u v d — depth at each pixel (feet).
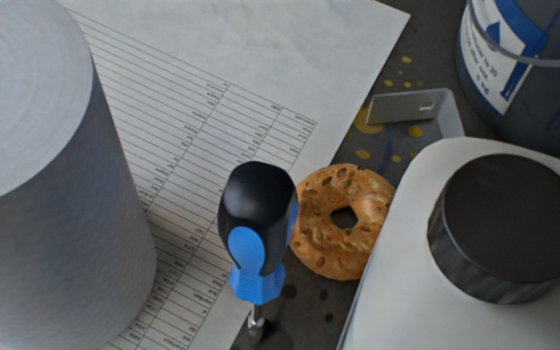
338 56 1.980
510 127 1.808
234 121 1.871
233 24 2.022
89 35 1.987
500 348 0.863
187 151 1.824
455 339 0.872
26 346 1.475
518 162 0.838
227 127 1.862
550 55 1.546
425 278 0.888
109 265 1.318
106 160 1.124
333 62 1.970
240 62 1.961
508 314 0.866
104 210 1.181
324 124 1.875
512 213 0.807
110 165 1.151
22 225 1.010
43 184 0.971
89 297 1.343
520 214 0.806
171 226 1.726
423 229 0.917
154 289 1.651
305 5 2.062
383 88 1.939
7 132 0.969
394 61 1.982
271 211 0.940
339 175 1.697
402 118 1.879
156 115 1.872
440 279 0.879
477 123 1.894
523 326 0.865
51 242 1.096
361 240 1.625
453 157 1.024
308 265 1.650
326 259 1.611
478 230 0.796
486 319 0.865
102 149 1.094
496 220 0.802
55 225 1.068
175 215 1.740
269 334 1.614
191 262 1.684
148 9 2.036
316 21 2.036
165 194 1.765
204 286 1.658
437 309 0.878
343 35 2.015
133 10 2.033
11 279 1.135
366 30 2.025
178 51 1.972
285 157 1.825
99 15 2.020
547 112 1.680
